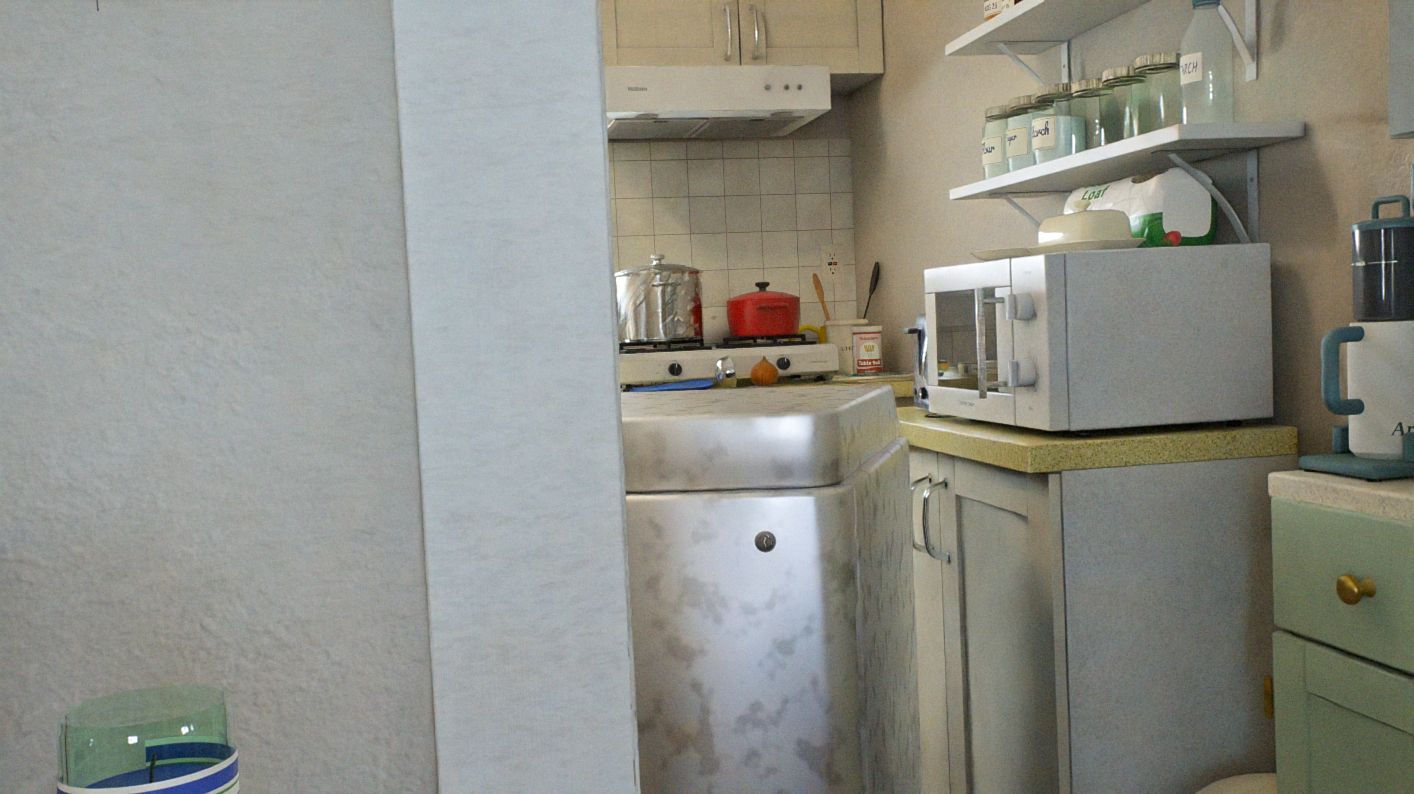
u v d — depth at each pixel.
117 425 0.739
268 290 0.752
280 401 0.756
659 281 3.338
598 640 0.781
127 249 0.735
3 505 0.729
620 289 3.396
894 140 3.461
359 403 0.765
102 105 0.729
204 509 0.751
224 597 0.755
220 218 0.744
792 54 3.445
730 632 1.508
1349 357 1.431
